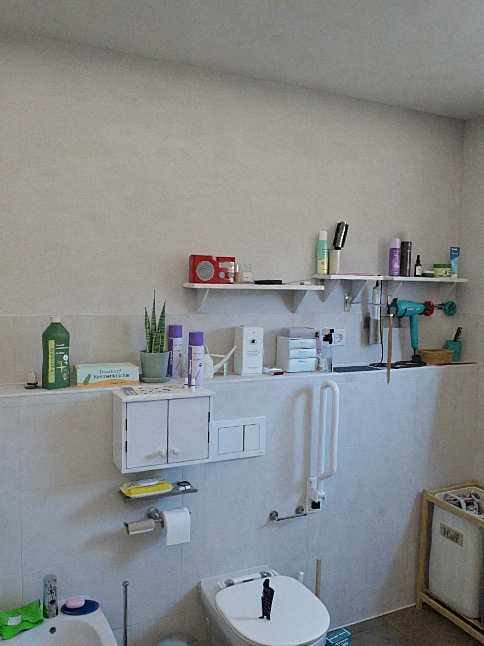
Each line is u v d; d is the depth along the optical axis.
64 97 2.104
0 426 1.921
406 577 2.822
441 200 2.966
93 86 2.146
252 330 2.393
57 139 2.106
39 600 2.003
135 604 2.193
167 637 2.178
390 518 2.739
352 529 2.640
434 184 2.935
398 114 2.794
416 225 2.905
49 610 1.951
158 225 2.305
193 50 2.152
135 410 1.982
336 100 2.629
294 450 2.458
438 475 2.857
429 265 2.967
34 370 2.131
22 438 1.956
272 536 2.446
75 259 2.172
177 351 2.304
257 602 2.090
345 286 2.741
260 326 2.542
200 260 2.290
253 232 2.498
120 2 1.777
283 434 2.426
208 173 2.381
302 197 2.593
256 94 2.447
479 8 1.751
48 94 2.078
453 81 2.411
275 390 2.390
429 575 2.788
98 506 2.095
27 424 1.959
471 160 2.955
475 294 2.946
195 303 2.406
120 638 2.178
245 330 2.378
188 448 2.084
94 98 2.152
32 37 2.037
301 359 2.520
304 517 2.512
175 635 2.188
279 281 2.425
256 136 2.464
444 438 2.853
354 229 2.736
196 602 2.310
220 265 2.335
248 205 2.476
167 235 2.326
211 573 2.330
